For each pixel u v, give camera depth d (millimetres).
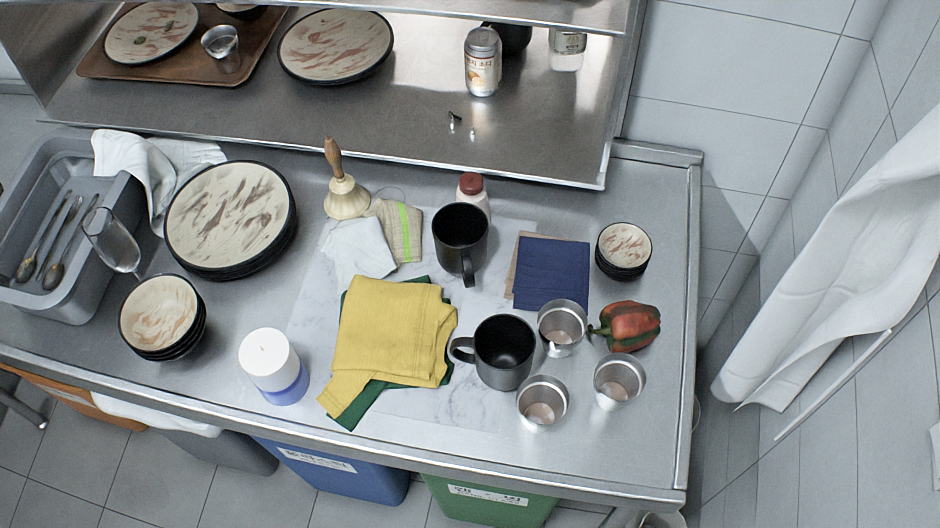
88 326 1080
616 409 965
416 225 1141
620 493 901
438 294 1055
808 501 909
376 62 1263
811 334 854
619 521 1166
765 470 1130
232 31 1280
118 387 1004
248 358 918
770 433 1146
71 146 1163
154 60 1345
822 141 1098
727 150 1178
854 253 763
